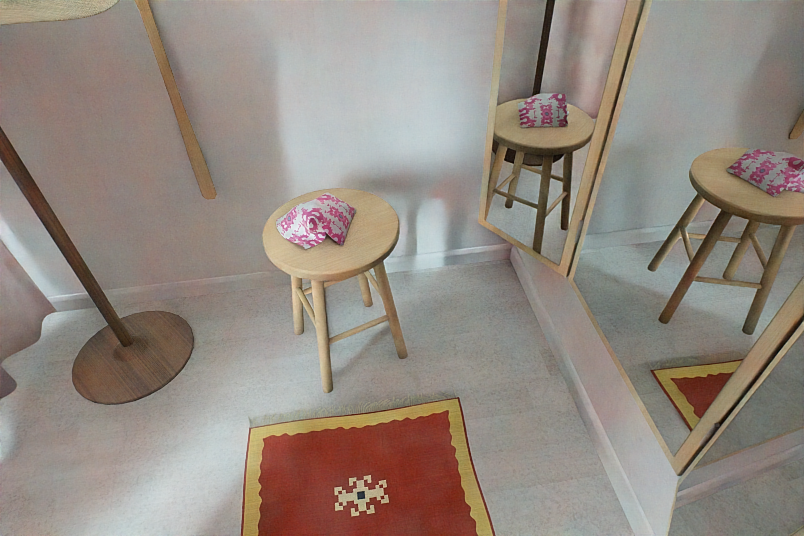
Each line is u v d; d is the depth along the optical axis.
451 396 1.367
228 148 1.359
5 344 1.451
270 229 1.207
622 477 1.140
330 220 1.144
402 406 1.351
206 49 1.184
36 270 1.539
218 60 1.204
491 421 1.314
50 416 1.361
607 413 1.196
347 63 1.252
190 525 1.144
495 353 1.474
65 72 1.174
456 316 1.584
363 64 1.259
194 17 1.135
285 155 1.397
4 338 1.440
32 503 1.191
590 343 1.243
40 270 1.541
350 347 1.505
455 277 1.713
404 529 1.120
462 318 1.577
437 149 1.453
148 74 1.203
